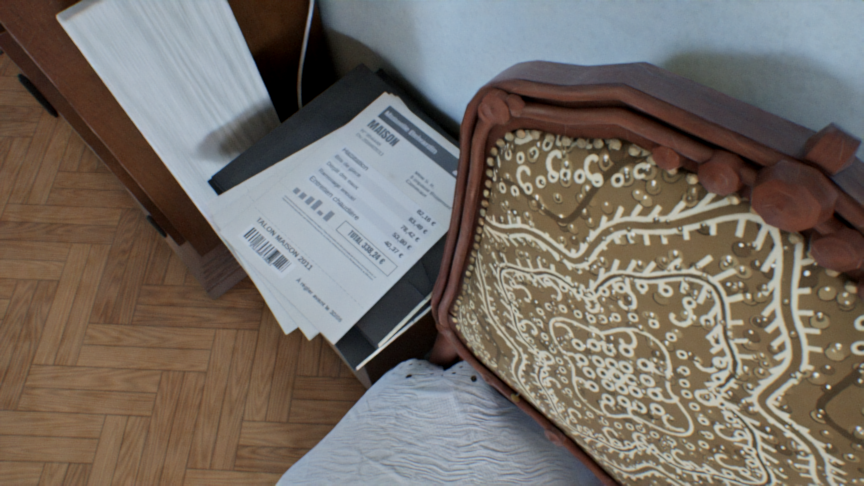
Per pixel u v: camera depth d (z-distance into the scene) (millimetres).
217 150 909
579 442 668
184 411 1226
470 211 563
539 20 602
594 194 434
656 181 401
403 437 769
